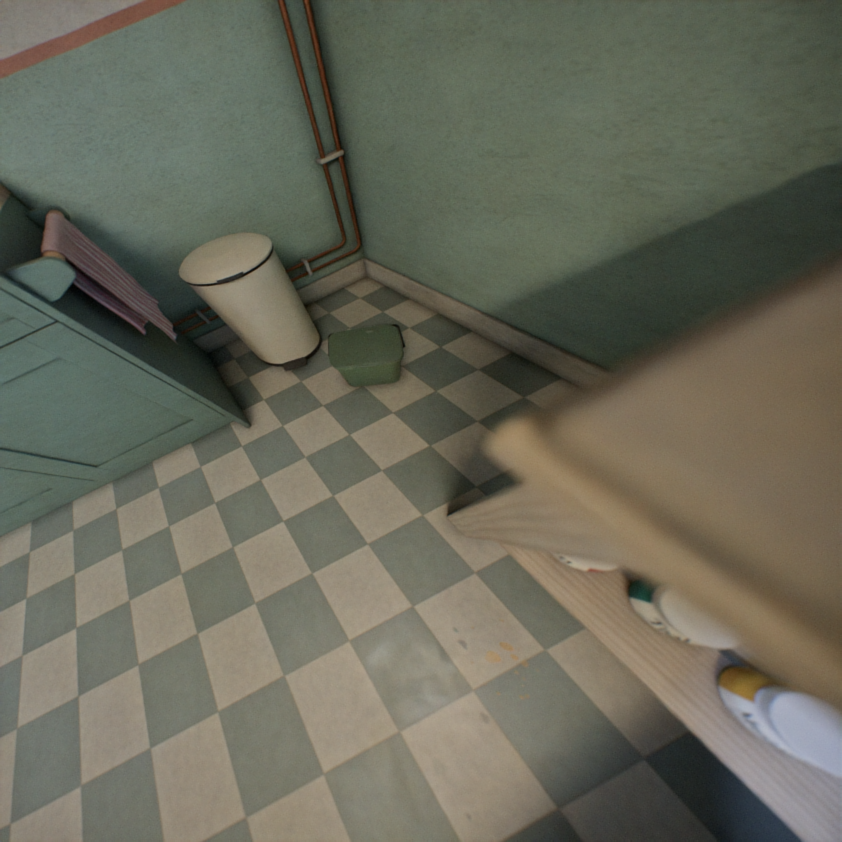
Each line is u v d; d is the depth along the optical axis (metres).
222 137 0.849
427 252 1.020
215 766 0.607
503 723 0.545
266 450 1.029
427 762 0.541
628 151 0.470
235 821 0.557
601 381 0.092
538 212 0.642
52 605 0.897
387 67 0.682
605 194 0.530
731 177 0.409
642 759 0.486
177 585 0.838
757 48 0.334
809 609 0.050
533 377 0.935
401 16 0.589
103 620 0.833
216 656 0.717
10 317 0.501
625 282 0.603
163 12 0.646
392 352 0.907
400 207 0.971
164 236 0.985
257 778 0.582
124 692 0.721
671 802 0.458
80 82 0.673
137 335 0.776
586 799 0.478
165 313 1.204
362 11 0.640
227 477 1.005
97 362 0.628
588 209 0.566
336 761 0.569
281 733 0.611
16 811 0.644
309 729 0.604
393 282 1.318
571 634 0.589
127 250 0.973
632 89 0.424
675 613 0.357
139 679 0.729
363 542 0.781
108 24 0.629
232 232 1.065
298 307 1.050
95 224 0.885
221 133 0.841
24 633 0.869
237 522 0.902
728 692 0.336
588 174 0.530
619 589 0.420
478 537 0.532
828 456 0.055
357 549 0.775
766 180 0.389
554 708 0.540
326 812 0.537
